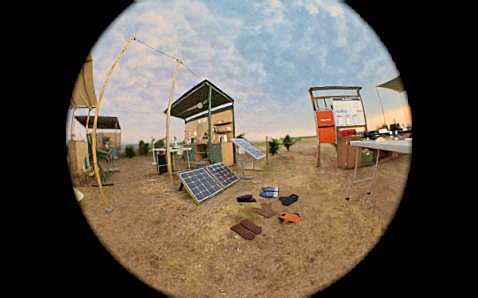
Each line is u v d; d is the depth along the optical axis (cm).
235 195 135.3
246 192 143.3
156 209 74.7
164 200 100.0
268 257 32.0
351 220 27.2
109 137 315.9
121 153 437.5
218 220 79.1
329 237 27.6
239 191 148.2
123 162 267.5
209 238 53.0
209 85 250.2
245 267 25.4
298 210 79.1
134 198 75.7
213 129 394.9
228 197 129.7
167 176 203.8
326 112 190.2
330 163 208.2
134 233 24.0
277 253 33.9
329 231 33.5
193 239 48.4
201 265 23.9
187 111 436.1
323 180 129.8
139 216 49.2
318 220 52.9
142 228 36.1
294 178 172.5
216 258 32.7
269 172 234.7
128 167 213.7
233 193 142.0
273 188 143.2
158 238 35.3
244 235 57.3
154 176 188.3
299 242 37.8
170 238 41.3
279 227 61.9
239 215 88.0
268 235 54.9
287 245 39.0
